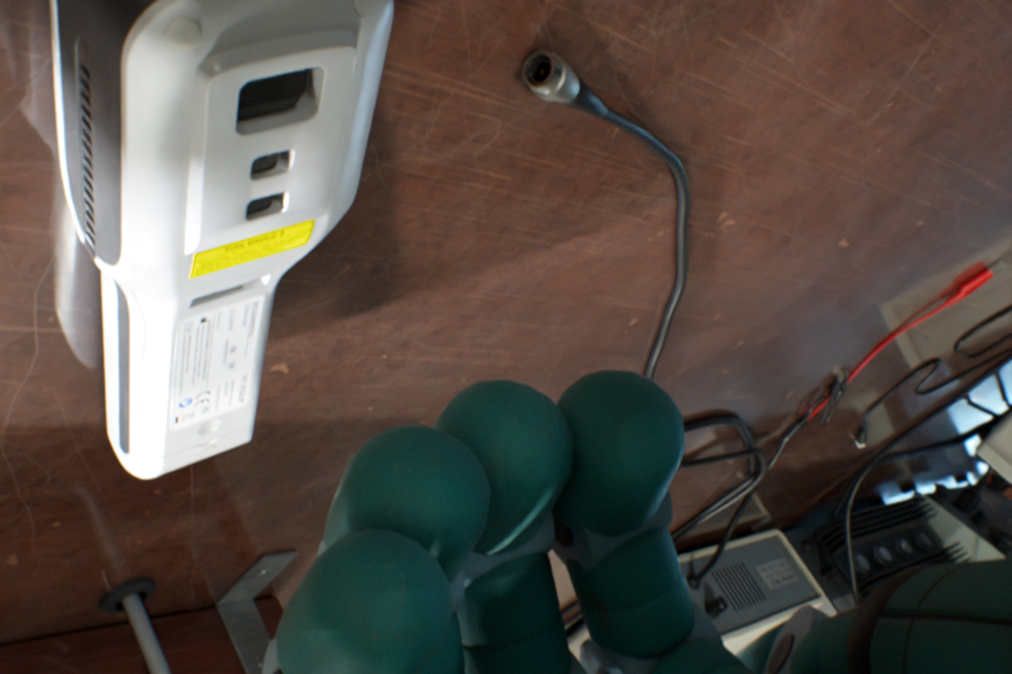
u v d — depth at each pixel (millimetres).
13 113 299
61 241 347
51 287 362
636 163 484
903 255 763
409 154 399
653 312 626
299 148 273
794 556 1282
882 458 1323
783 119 519
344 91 267
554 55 389
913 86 560
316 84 264
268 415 501
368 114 288
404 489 152
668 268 588
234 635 639
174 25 233
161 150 255
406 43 353
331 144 278
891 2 483
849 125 559
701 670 187
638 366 681
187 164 261
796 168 568
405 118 382
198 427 379
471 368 567
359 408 540
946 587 142
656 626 191
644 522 188
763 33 452
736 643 1170
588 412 175
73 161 294
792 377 865
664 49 426
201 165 260
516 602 183
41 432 424
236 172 267
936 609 139
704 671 187
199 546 575
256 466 535
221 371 360
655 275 587
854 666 163
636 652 192
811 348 829
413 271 464
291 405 504
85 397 420
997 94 621
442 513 152
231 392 373
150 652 558
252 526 588
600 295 573
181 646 614
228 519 567
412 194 420
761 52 463
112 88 249
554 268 524
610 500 178
